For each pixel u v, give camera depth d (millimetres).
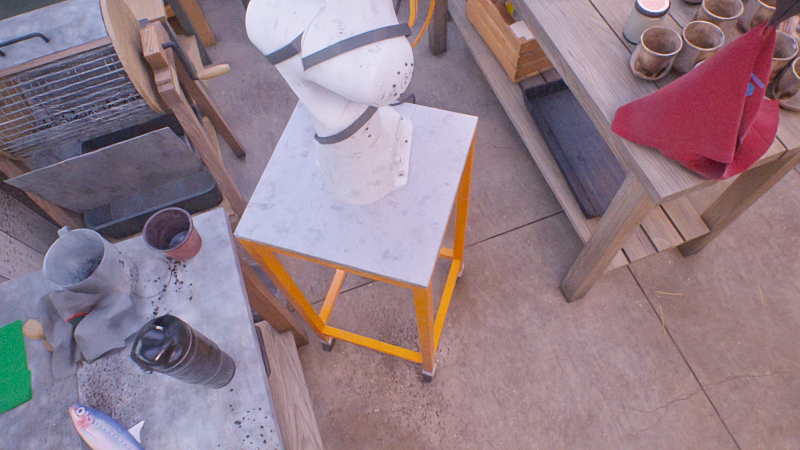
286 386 1520
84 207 1527
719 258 1812
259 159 2132
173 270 979
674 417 1595
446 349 1736
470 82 2237
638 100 1027
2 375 911
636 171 1054
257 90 2298
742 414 1586
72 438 856
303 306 1360
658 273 1803
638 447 1565
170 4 2077
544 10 1244
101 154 1293
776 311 1716
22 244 1443
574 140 1808
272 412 860
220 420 853
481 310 1787
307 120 1076
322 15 658
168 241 998
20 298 976
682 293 1766
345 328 1791
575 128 1830
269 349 1572
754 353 1662
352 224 961
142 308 951
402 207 970
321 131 821
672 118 960
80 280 958
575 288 1660
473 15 2028
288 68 717
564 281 1731
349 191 952
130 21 1339
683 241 1618
